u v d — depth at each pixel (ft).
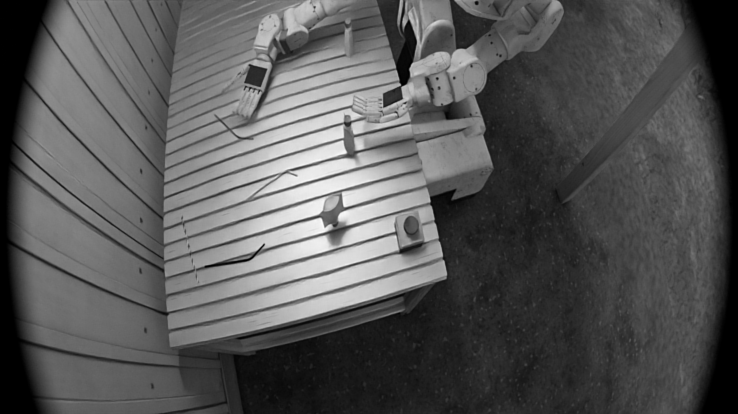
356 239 3.119
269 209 3.179
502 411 4.989
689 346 5.071
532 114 6.471
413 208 3.245
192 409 3.389
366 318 4.676
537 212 5.904
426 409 5.022
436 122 4.754
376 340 5.304
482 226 5.815
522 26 2.506
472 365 5.203
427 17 2.956
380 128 3.420
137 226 2.999
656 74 2.892
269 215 3.164
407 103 2.775
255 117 3.442
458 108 5.097
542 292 5.513
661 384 4.903
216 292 2.961
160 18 3.915
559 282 5.559
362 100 3.033
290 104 3.482
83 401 1.573
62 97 1.755
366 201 3.218
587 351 5.209
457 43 6.884
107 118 2.537
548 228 5.826
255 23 3.812
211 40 3.758
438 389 5.106
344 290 3.038
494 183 6.032
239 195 3.212
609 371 5.082
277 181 3.254
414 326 5.368
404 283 3.022
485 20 7.131
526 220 5.858
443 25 2.949
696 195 6.294
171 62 4.377
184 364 3.435
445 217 5.846
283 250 3.080
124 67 2.908
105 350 2.014
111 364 2.074
